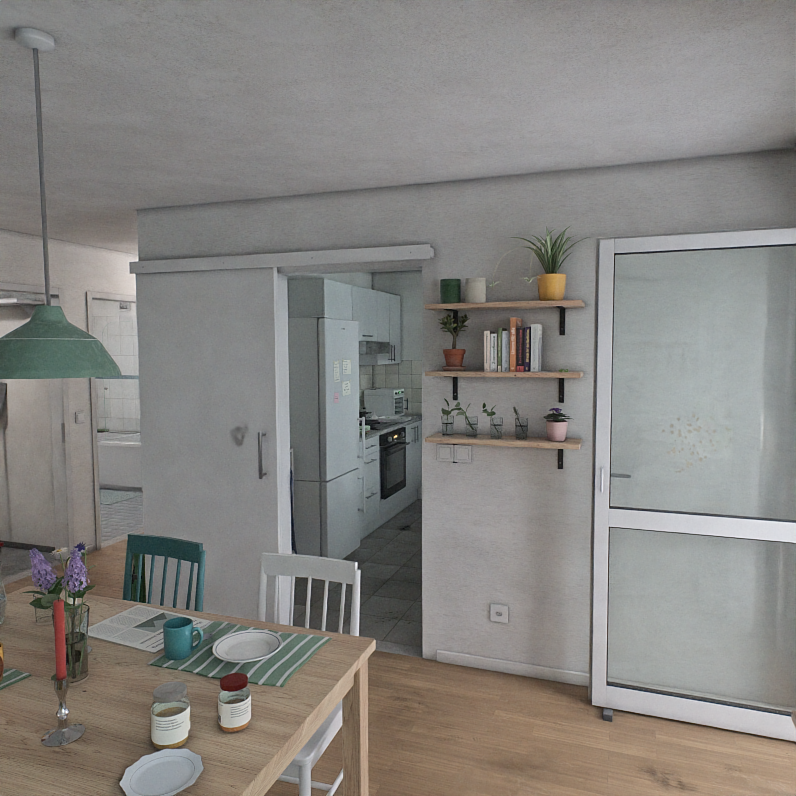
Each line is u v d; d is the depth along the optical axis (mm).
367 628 3775
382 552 5170
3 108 2216
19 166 2915
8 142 2578
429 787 2417
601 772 2500
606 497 2859
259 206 3549
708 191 2811
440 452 3287
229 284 3579
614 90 2072
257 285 3520
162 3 1544
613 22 1641
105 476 7525
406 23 1638
